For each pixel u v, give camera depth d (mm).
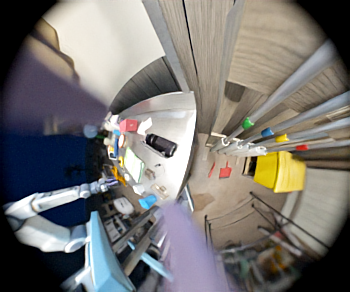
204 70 143
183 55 83
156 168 314
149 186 307
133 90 326
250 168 550
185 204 659
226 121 251
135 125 406
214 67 104
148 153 347
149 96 443
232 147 410
